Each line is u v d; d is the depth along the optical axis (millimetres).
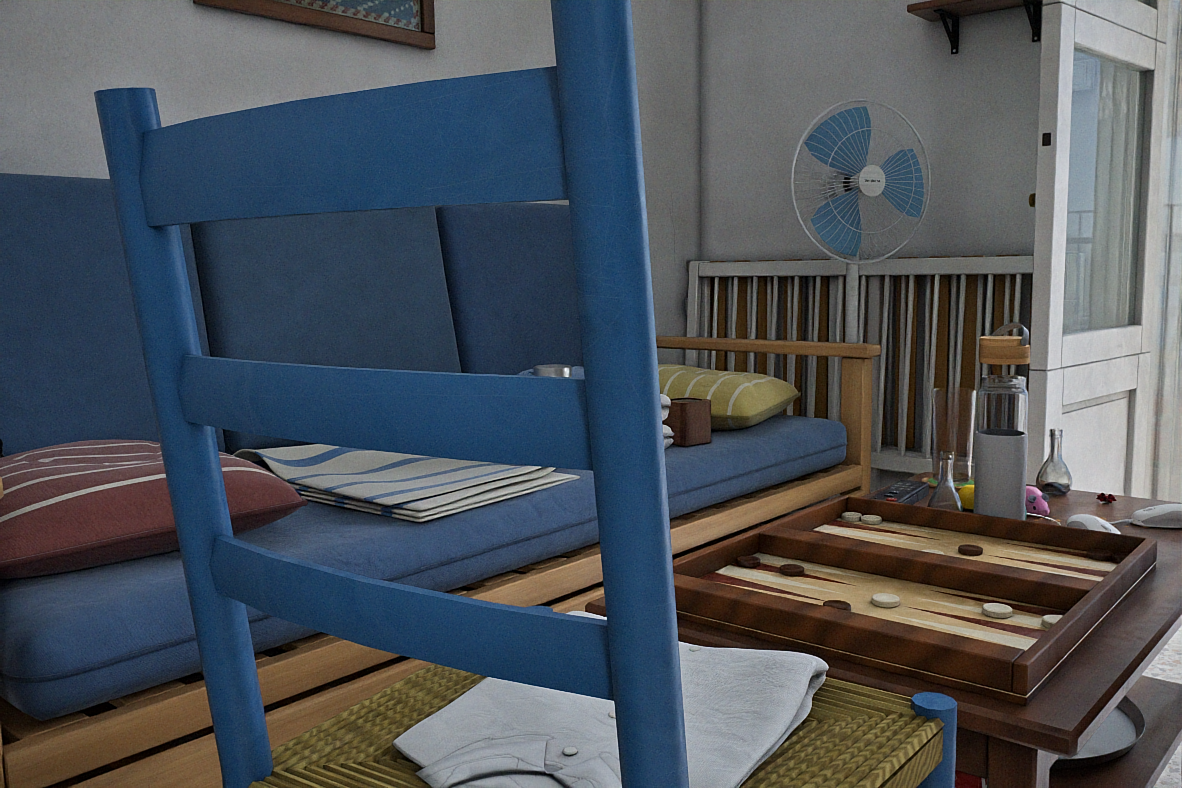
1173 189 2596
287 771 673
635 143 394
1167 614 1032
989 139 2775
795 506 2213
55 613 1110
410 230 2290
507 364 2460
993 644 864
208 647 633
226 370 558
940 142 2864
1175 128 2575
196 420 590
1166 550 1260
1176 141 2583
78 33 1883
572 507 1680
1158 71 2447
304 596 553
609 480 419
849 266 2667
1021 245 2748
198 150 521
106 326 1759
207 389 571
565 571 1654
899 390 2909
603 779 635
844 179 2757
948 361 2912
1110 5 2224
